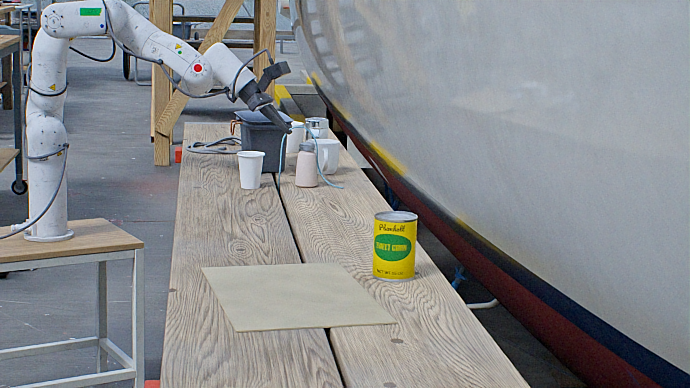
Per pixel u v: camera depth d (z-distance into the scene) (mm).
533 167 2575
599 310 2503
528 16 2433
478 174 3027
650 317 2234
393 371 1561
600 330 2575
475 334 1731
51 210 2901
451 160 3272
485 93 2790
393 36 3698
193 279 1980
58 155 2882
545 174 2511
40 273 4349
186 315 1778
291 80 11874
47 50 2829
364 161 6844
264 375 1530
